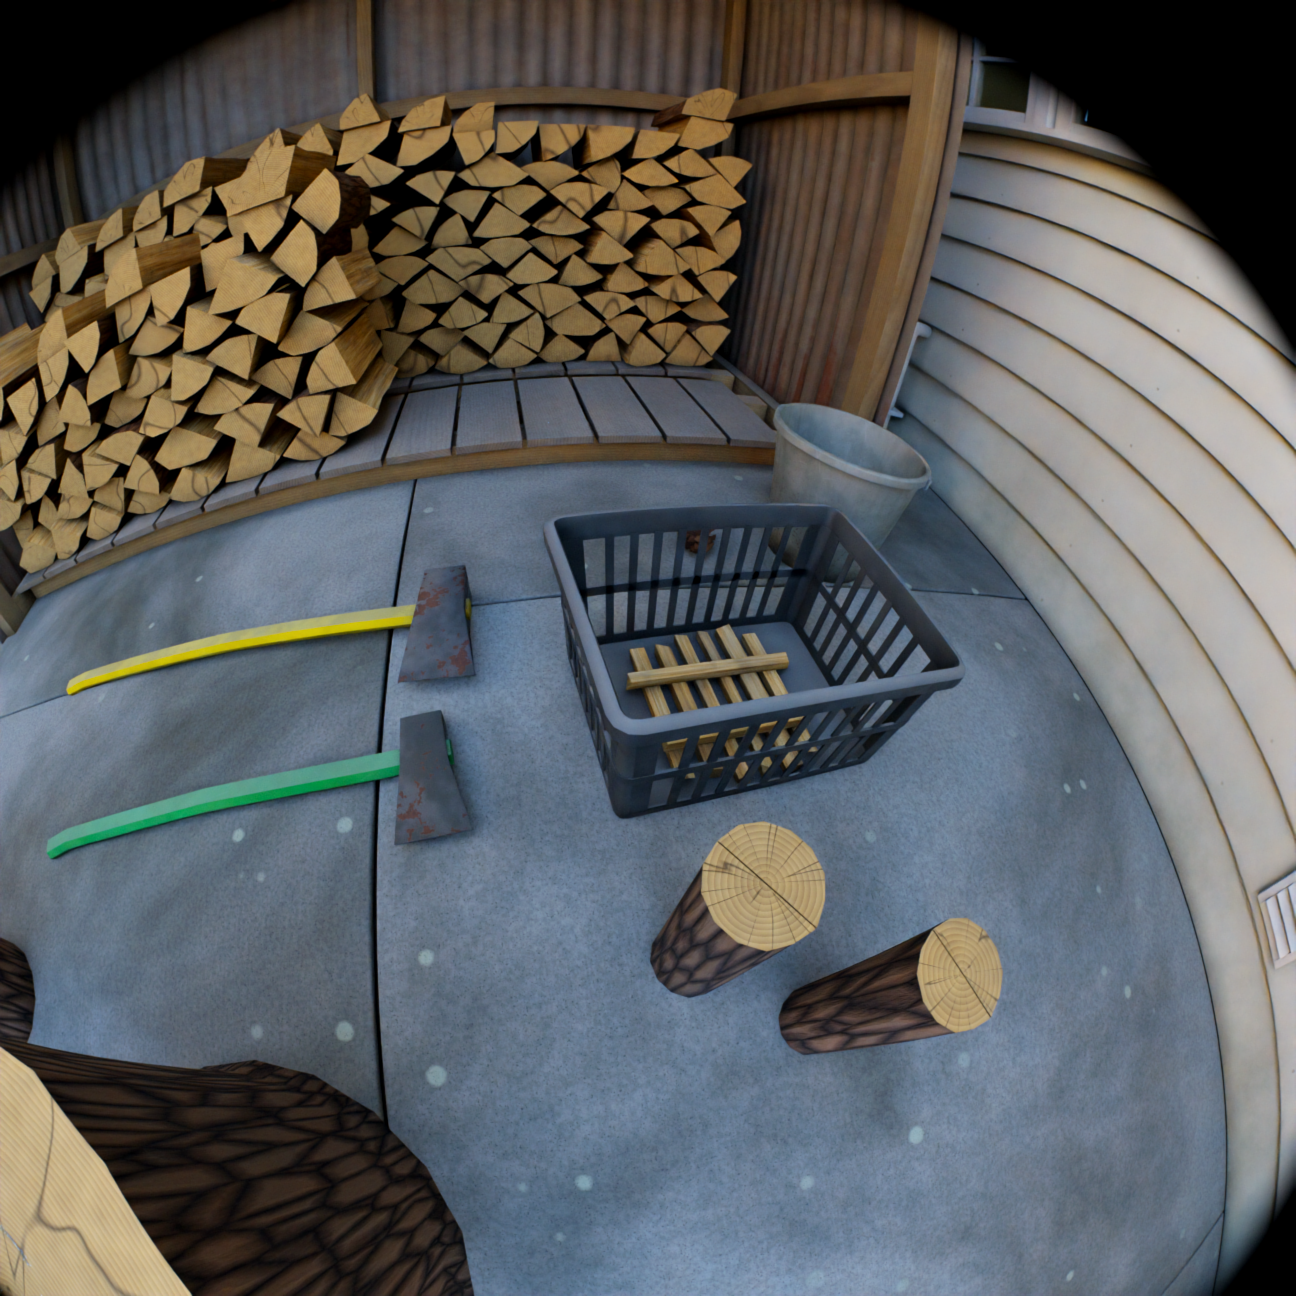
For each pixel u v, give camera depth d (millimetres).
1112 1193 304
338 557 882
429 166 765
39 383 478
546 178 759
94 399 584
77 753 649
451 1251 352
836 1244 361
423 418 1033
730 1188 407
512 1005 508
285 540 924
